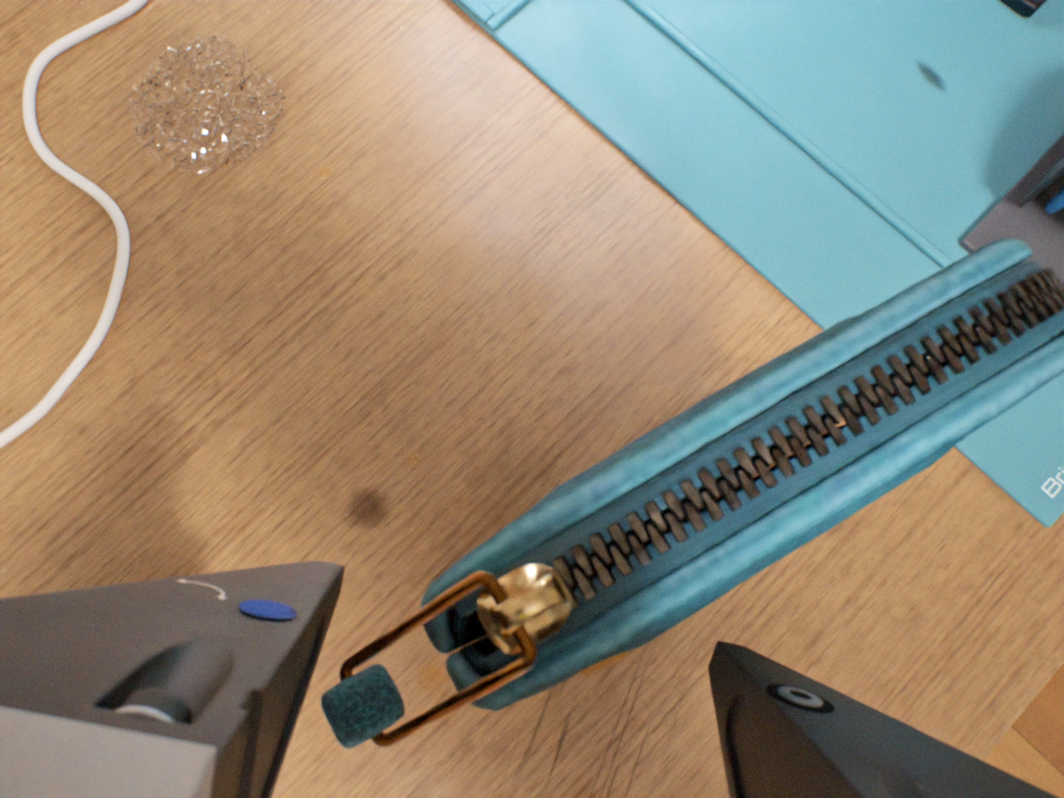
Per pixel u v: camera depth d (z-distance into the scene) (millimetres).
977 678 274
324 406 295
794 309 302
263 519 286
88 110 321
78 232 310
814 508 98
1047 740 965
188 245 308
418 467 290
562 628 94
